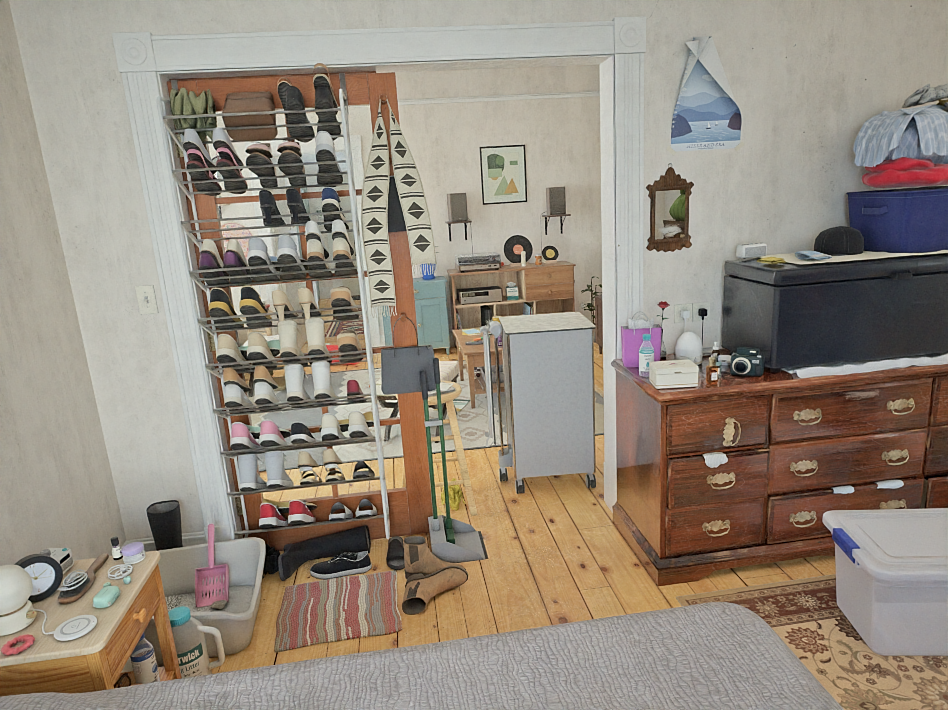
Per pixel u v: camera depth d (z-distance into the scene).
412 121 6.193
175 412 2.668
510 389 3.238
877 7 2.664
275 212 2.384
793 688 1.334
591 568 2.680
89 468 2.510
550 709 1.318
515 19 2.486
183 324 2.569
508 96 6.239
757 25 2.616
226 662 2.258
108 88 2.355
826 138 2.767
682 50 2.599
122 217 2.464
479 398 4.983
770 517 2.527
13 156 2.190
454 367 4.436
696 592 2.481
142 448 2.684
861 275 2.420
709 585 2.519
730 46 2.621
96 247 2.477
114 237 2.477
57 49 2.304
